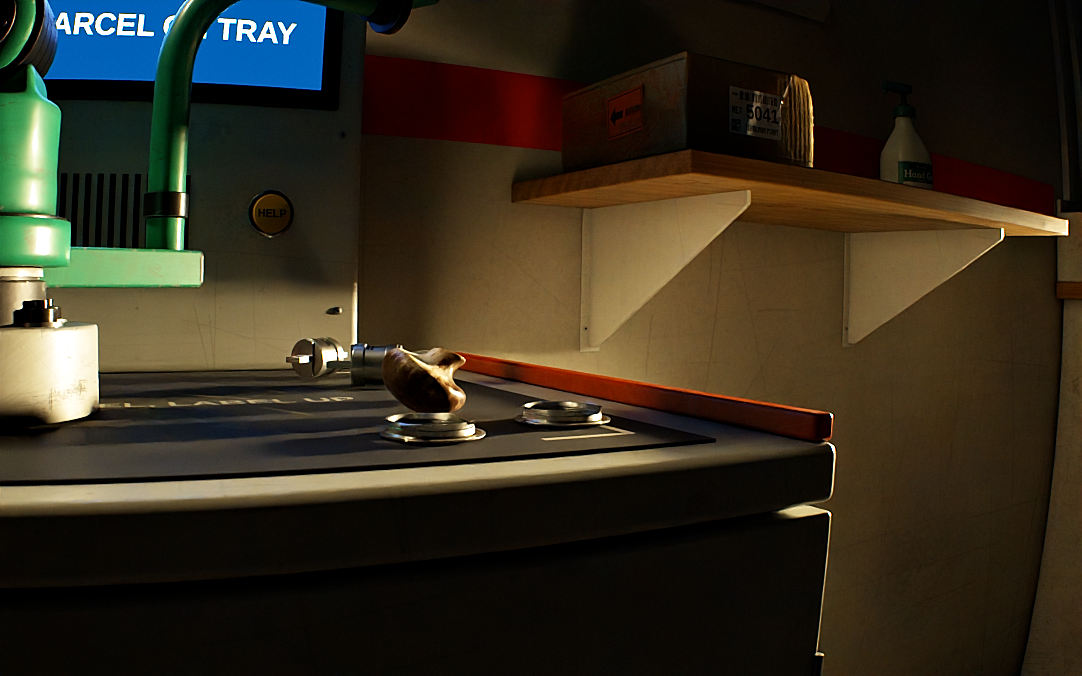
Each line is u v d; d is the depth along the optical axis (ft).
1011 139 4.536
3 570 0.811
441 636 1.063
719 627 1.276
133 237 2.193
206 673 0.926
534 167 3.100
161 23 2.153
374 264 2.851
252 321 2.367
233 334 2.344
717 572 1.264
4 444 1.106
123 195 2.171
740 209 2.502
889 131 3.982
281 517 0.961
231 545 0.936
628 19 3.246
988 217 2.837
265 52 2.300
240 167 2.320
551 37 3.097
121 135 2.156
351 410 1.613
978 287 4.403
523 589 1.113
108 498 0.886
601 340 3.159
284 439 1.278
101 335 2.171
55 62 2.024
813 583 1.366
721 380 3.556
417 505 1.038
